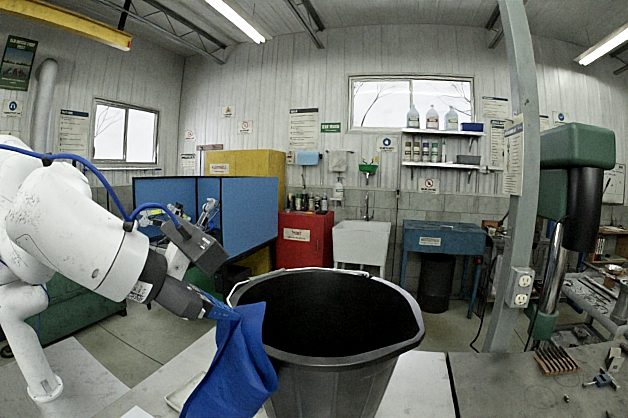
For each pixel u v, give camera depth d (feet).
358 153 10.016
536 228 2.873
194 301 0.759
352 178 10.165
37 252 0.429
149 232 7.575
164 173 11.664
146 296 0.700
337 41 9.784
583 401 1.048
